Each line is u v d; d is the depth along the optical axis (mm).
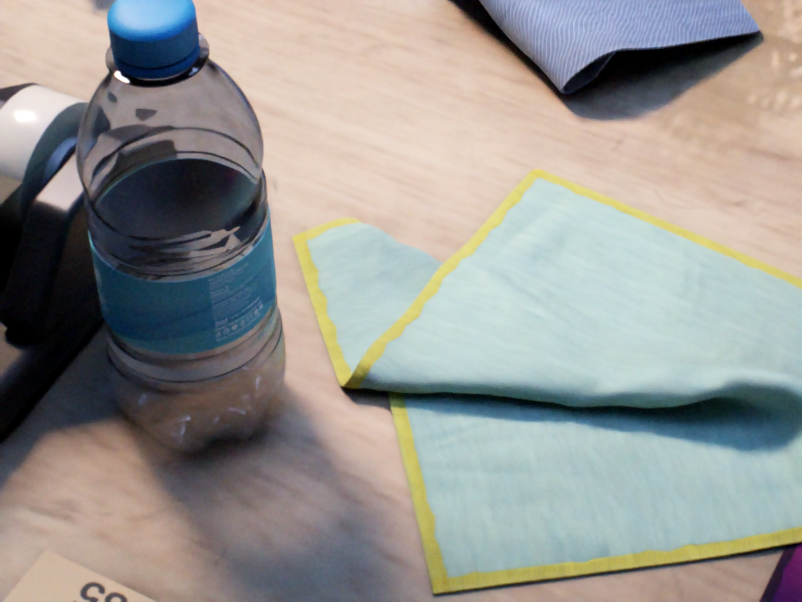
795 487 662
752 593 630
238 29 846
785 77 834
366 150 788
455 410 683
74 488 652
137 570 628
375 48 839
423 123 802
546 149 793
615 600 626
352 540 640
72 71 819
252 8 857
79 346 698
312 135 794
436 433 675
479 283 722
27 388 668
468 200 768
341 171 778
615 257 745
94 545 635
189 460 663
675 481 663
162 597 620
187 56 587
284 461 664
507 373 681
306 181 773
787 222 765
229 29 845
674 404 675
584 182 779
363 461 666
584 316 716
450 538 641
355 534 642
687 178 783
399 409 682
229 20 850
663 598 627
